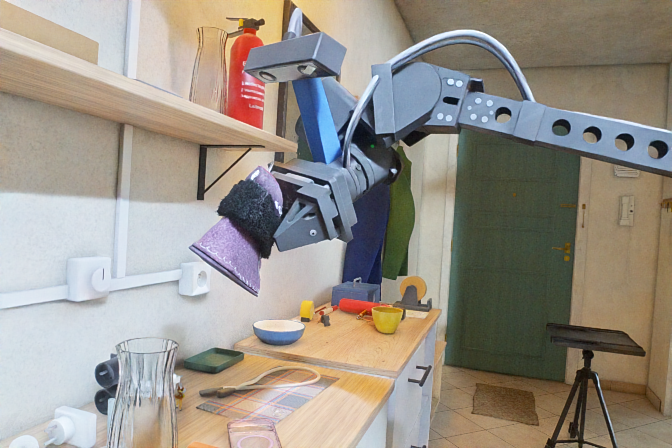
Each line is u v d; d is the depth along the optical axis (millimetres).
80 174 802
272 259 1505
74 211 795
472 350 3950
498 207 3892
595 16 2809
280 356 1241
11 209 690
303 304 1604
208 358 1138
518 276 3837
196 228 1121
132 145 911
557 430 2488
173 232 1043
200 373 1039
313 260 1835
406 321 1704
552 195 3754
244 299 1354
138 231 941
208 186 1117
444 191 4040
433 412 2772
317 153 484
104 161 849
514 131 450
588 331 2671
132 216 923
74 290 778
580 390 2604
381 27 2561
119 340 909
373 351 1295
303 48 404
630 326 3562
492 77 3910
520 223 3834
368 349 1312
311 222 422
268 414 842
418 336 1492
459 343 3992
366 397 958
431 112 465
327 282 2000
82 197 809
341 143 519
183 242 1078
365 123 480
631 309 3561
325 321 1546
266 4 1366
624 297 3578
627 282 3571
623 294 3580
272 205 412
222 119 841
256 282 447
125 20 872
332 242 2028
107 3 830
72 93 653
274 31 1423
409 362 1292
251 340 1333
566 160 3720
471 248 3963
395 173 511
